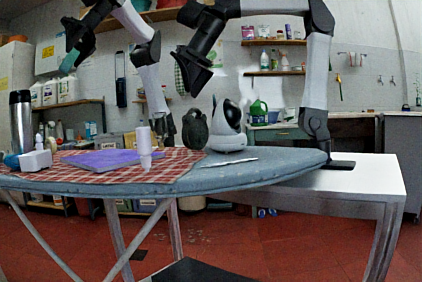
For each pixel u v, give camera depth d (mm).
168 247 1701
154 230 1985
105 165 434
